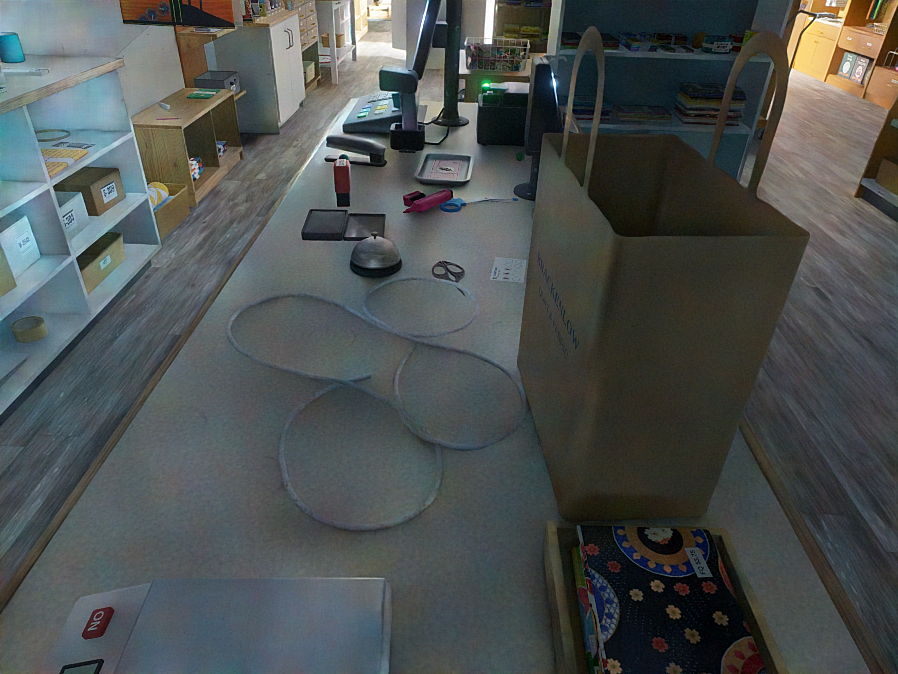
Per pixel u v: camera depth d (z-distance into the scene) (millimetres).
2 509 1731
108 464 642
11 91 1968
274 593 473
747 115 3050
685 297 466
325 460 656
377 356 817
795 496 1862
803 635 507
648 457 556
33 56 2461
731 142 3039
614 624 457
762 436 2082
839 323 2715
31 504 1749
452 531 584
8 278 2008
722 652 441
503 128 1595
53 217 2168
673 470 568
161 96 3832
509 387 770
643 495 584
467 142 1650
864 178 3977
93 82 2522
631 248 439
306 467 647
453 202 1268
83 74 2235
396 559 556
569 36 2924
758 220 512
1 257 1973
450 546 569
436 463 657
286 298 936
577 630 499
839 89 7048
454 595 528
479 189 1354
